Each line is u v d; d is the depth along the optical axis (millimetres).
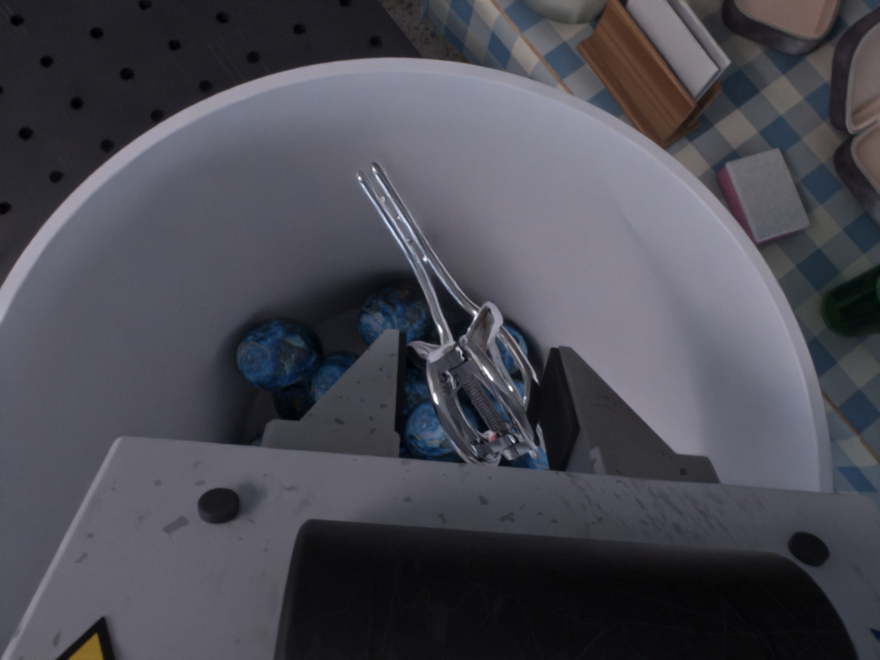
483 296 524
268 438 132
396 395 154
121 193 257
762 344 267
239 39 639
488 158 319
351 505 109
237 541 101
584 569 86
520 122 282
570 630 78
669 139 742
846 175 740
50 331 264
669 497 120
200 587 94
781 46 763
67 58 626
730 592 85
